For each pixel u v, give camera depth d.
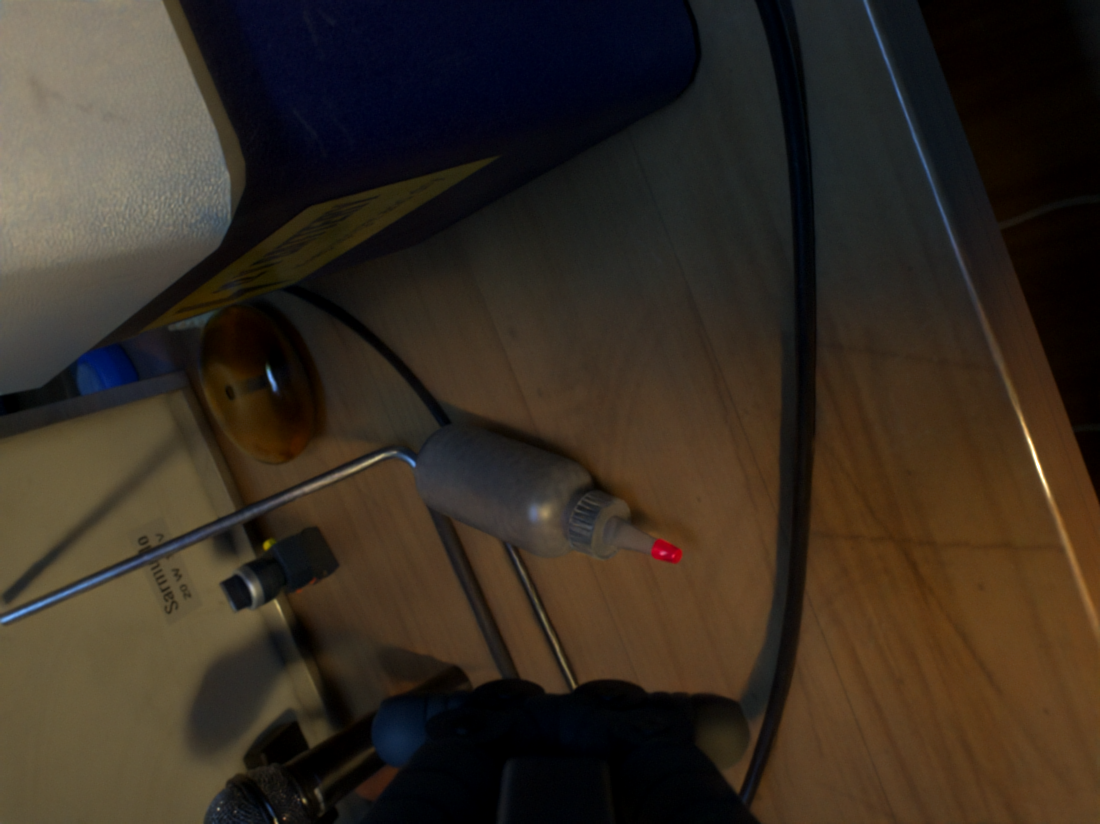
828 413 0.381
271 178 0.260
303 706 0.799
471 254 0.498
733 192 0.378
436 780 0.186
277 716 0.769
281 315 0.654
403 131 0.283
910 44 0.327
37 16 0.220
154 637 0.689
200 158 0.236
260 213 0.274
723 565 0.448
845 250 0.353
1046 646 0.350
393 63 0.279
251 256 0.337
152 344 0.822
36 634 0.608
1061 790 0.365
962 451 0.348
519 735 0.208
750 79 0.357
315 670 0.802
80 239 0.228
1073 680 0.347
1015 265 0.957
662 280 0.417
